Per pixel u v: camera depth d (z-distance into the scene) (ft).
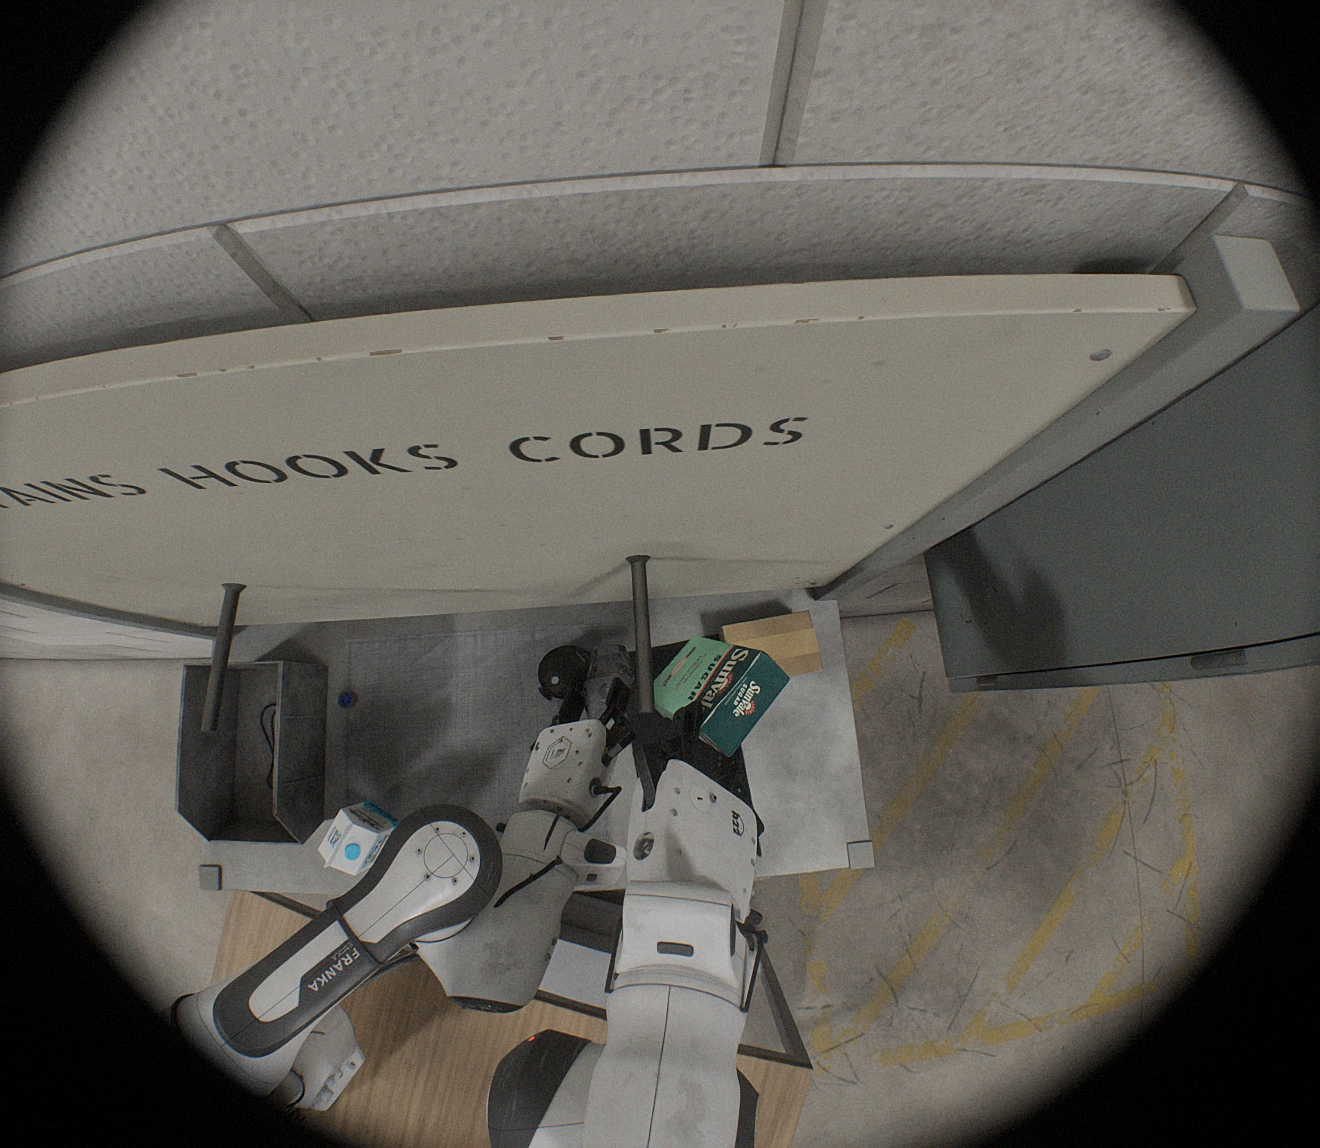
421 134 0.608
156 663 5.724
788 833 2.677
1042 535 2.002
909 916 5.018
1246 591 1.207
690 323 0.735
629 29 0.521
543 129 0.619
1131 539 1.580
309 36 0.488
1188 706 5.470
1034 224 0.795
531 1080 1.176
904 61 0.561
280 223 0.702
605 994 4.193
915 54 0.554
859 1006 4.804
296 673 2.631
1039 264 0.880
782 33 0.534
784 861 2.642
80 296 0.760
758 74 0.573
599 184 0.703
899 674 5.640
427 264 0.801
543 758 2.302
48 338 0.832
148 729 5.530
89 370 0.734
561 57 0.542
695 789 1.542
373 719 2.838
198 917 5.012
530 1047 1.255
